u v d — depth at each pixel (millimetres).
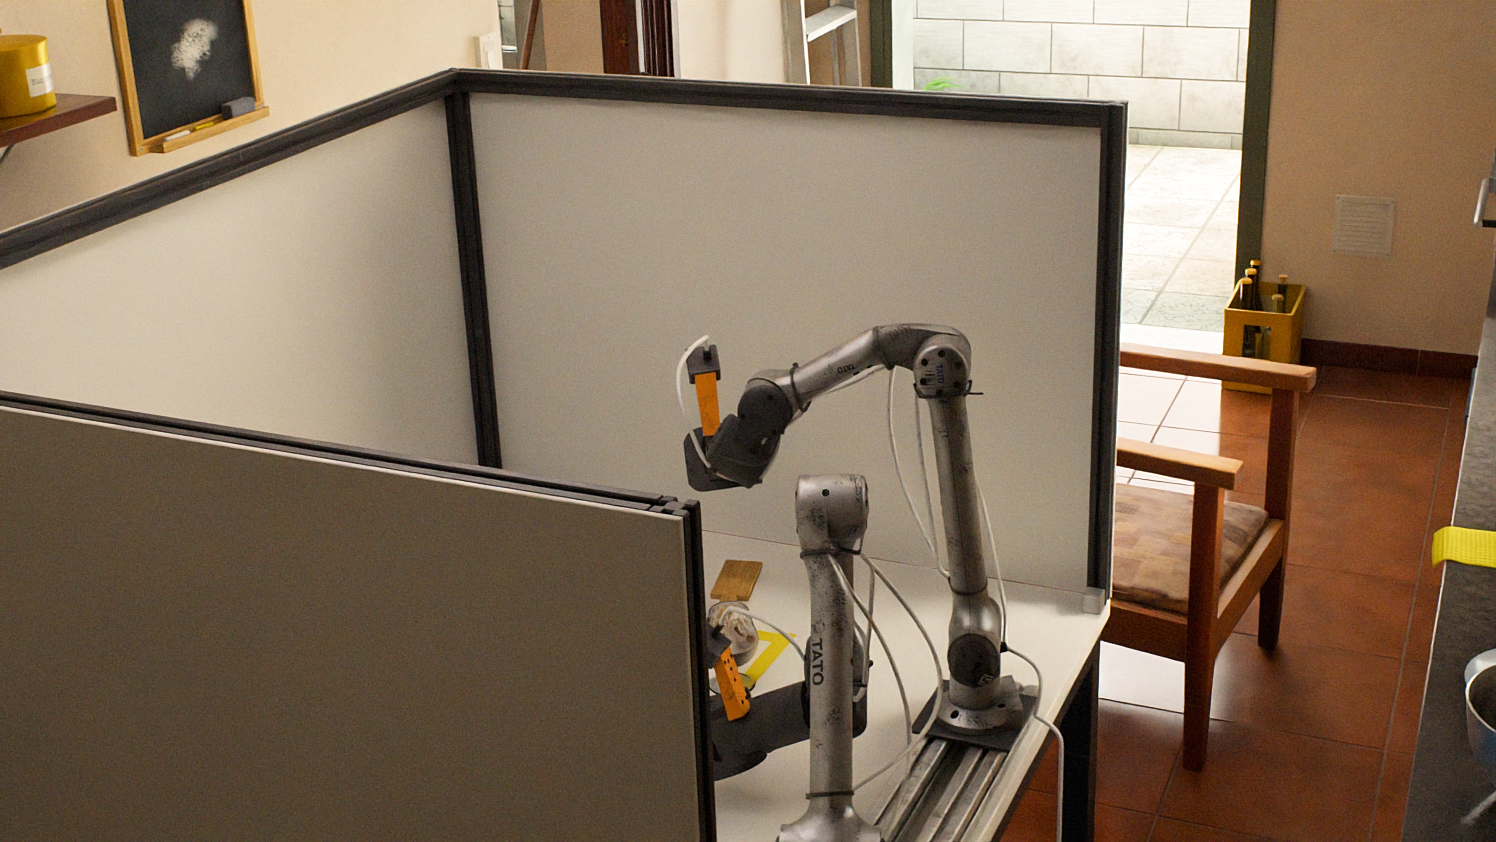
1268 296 5594
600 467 3028
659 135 2773
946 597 2723
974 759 2239
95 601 1589
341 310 2702
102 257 2245
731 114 2708
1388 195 5347
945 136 2573
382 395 2822
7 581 1632
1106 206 2476
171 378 2382
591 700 1378
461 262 2977
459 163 2922
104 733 1643
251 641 1519
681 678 1334
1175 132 8143
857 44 5813
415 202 2846
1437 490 4719
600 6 4961
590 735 1390
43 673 1652
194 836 1635
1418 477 4799
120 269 2276
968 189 2585
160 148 3160
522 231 2940
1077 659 2538
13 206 2924
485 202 2953
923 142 2591
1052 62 8273
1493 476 2618
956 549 2231
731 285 2805
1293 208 5475
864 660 2027
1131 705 3819
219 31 3316
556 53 5277
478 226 2965
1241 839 3370
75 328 2217
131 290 2297
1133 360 3921
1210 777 3561
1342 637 4040
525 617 1380
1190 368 3864
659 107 2757
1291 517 4613
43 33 2944
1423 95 5216
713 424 2373
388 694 1470
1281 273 5554
